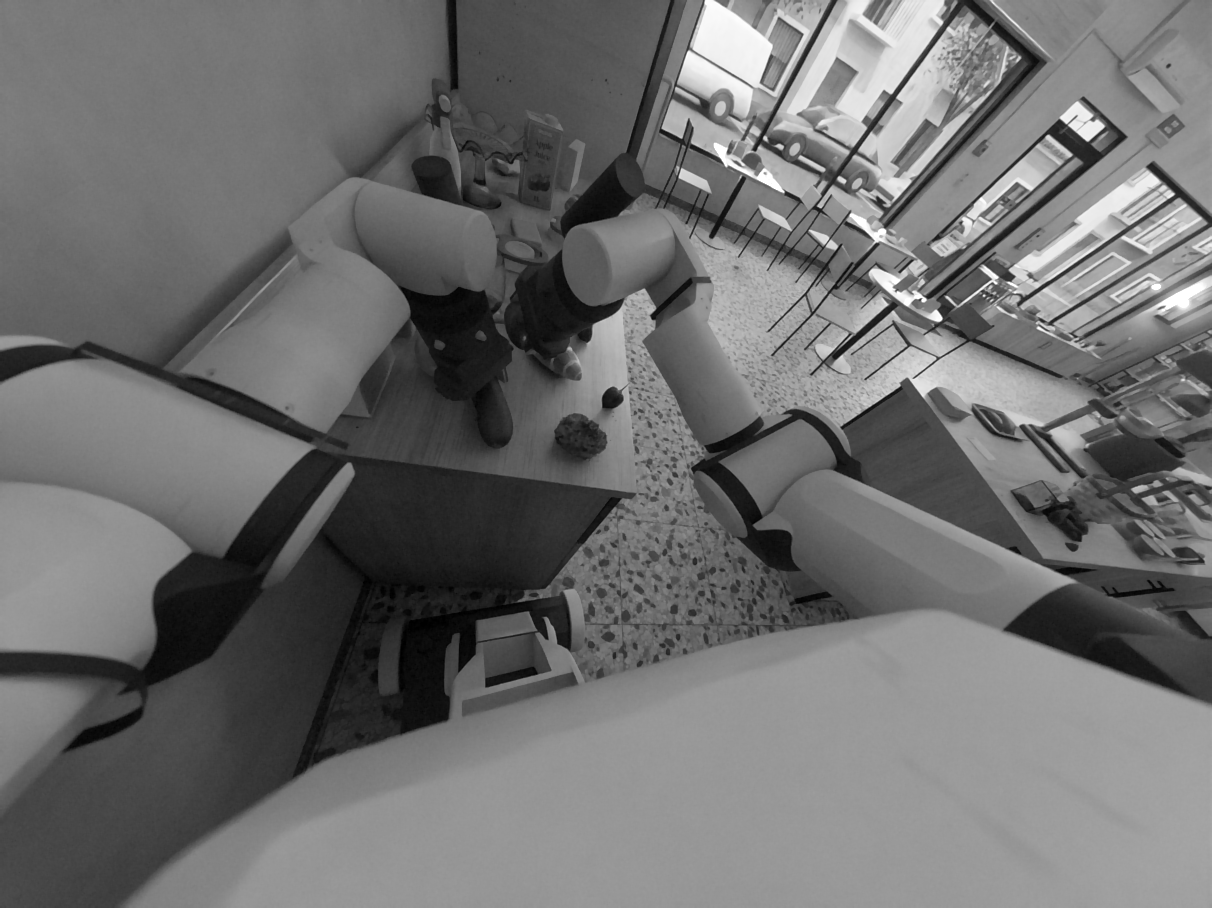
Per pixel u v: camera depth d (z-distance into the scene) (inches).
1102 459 59.93
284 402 7.80
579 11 37.71
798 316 145.80
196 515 5.75
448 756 2.40
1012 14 120.88
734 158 134.57
